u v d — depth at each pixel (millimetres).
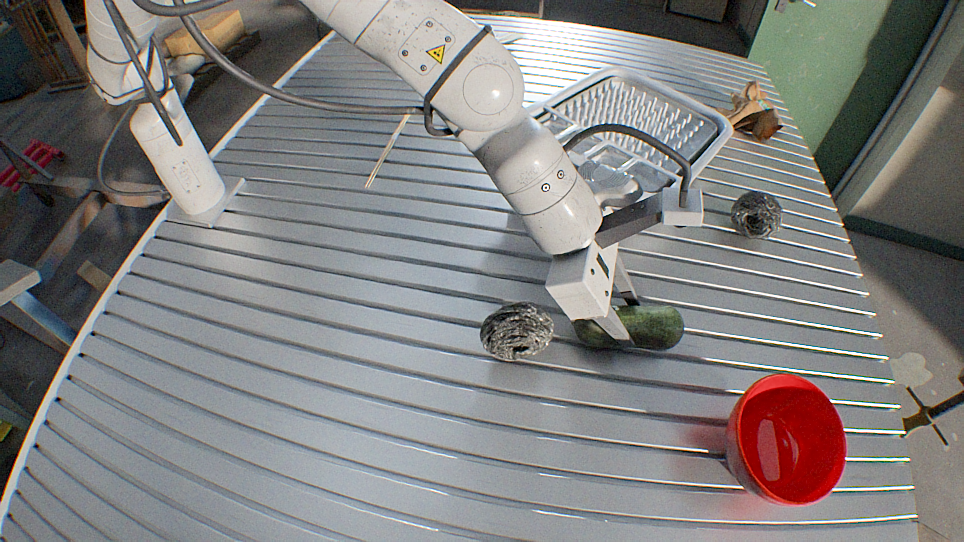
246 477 419
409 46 266
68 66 3606
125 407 463
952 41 1034
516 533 400
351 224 652
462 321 558
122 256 1737
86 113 2710
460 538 396
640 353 540
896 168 1540
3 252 1751
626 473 437
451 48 270
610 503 418
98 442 417
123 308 546
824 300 575
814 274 606
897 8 1149
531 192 355
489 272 603
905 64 1312
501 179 355
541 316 471
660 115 760
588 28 1131
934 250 1819
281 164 744
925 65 1223
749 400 433
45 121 2747
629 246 632
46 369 1336
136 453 418
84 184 1692
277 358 513
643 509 412
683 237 645
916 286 1687
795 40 1455
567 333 544
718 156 780
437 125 816
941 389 1335
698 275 601
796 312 562
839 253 636
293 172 729
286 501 408
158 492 394
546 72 948
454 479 434
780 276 603
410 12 256
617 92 835
